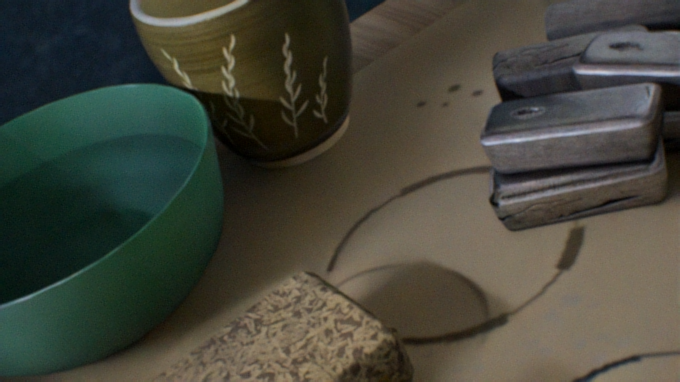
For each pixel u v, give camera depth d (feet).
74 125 1.845
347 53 1.798
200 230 1.571
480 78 1.871
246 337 1.425
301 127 1.783
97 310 1.493
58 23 2.089
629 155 1.469
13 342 1.498
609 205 1.506
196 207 1.553
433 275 1.545
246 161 1.916
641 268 1.428
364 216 1.694
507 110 1.542
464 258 1.550
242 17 1.654
